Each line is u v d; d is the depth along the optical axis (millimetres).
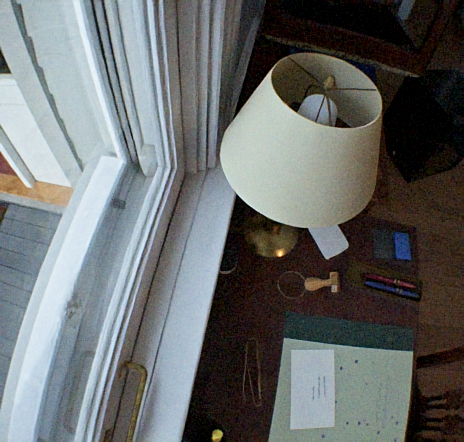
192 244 566
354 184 425
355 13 1100
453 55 2634
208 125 533
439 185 1838
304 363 643
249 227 760
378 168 803
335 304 708
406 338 674
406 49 878
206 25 359
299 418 593
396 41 1015
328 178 406
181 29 356
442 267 1594
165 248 560
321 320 686
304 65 452
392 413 598
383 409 603
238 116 474
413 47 914
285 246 745
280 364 645
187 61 399
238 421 590
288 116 371
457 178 1880
